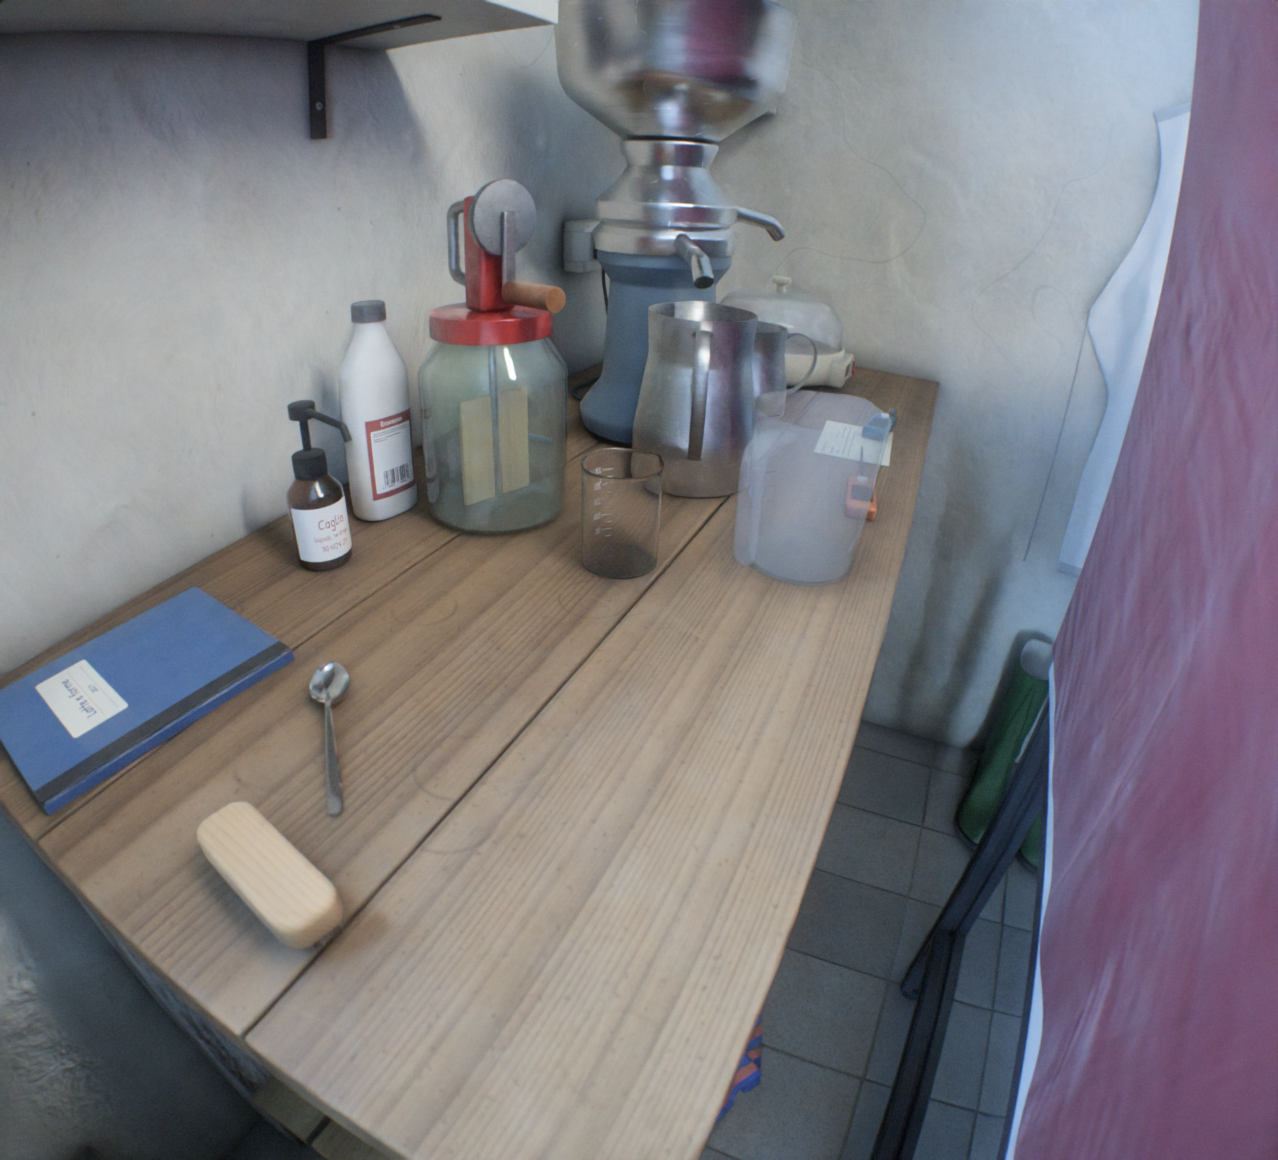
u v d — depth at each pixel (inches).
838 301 52.77
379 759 16.80
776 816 15.66
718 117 28.26
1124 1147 8.35
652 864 14.47
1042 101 39.45
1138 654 18.12
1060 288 44.69
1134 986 11.06
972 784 58.83
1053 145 40.51
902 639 62.81
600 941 12.79
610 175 46.00
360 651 20.56
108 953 23.18
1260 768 9.54
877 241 49.34
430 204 31.55
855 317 52.72
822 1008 42.27
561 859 14.51
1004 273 46.14
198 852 13.75
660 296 32.69
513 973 12.08
